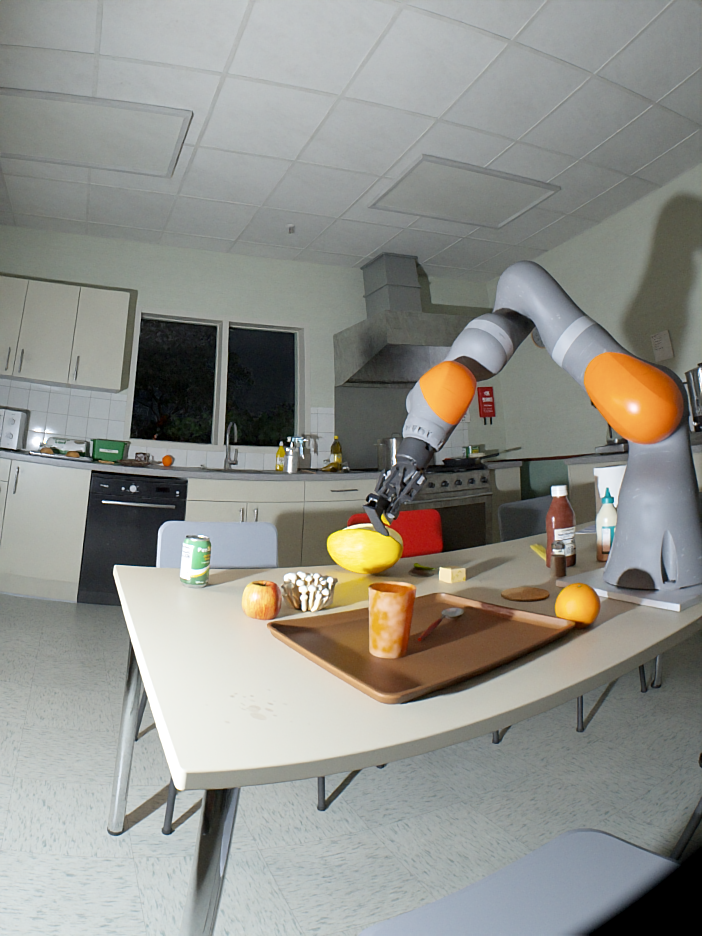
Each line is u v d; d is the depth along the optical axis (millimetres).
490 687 354
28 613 2143
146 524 2602
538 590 626
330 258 4014
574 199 2682
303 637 595
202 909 225
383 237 3549
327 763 286
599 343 750
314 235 3640
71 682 1447
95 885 484
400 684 406
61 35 2077
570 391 2928
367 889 409
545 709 292
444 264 3906
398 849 506
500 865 358
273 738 331
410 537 1513
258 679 468
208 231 3764
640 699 719
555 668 349
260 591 714
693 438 1589
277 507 2703
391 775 794
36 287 3471
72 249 3984
